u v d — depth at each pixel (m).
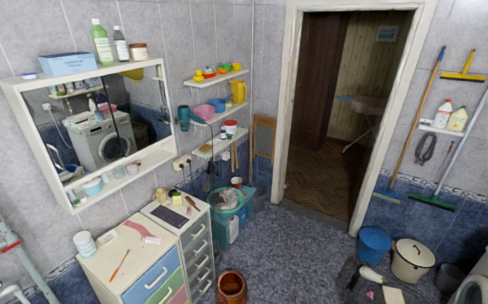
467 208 1.813
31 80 0.882
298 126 3.996
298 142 4.164
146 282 1.293
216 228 2.287
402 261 1.983
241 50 2.127
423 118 1.735
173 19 1.458
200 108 1.844
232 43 1.994
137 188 1.579
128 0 1.209
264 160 2.740
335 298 1.945
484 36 1.406
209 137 2.081
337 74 3.763
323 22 3.160
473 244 1.891
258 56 2.255
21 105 0.856
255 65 2.311
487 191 1.701
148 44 1.365
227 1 1.809
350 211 2.789
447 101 1.586
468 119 1.599
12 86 0.823
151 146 1.390
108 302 1.365
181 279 1.575
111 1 1.145
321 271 2.148
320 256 2.281
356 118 3.936
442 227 1.968
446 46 1.493
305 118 3.860
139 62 1.187
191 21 1.577
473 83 1.514
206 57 1.784
